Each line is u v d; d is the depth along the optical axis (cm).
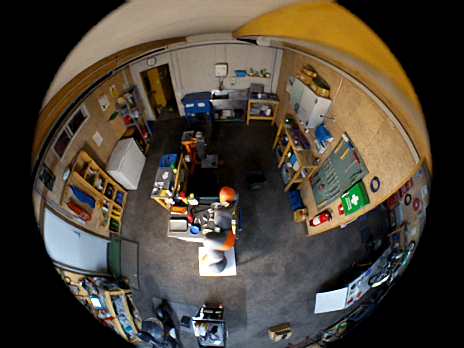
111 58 46.2
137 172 278.4
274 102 328.1
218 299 158.3
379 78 5.1
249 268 194.8
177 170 208.5
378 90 50.0
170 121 414.9
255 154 333.0
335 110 136.8
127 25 10.9
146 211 247.8
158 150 342.1
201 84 326.3
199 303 150.4
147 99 336.0
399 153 43.5
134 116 288.4
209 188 262.8
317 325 77.9
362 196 91.6
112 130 232.3
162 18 20.6
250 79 318.4
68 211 88.4
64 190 81.1
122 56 57.7
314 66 148.5
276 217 247.6
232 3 16.6
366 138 90.8
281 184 287.6
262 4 15.1
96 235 151.6
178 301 147.6
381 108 56.1
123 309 75.4
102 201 197.8
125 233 213.8
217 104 329.2
